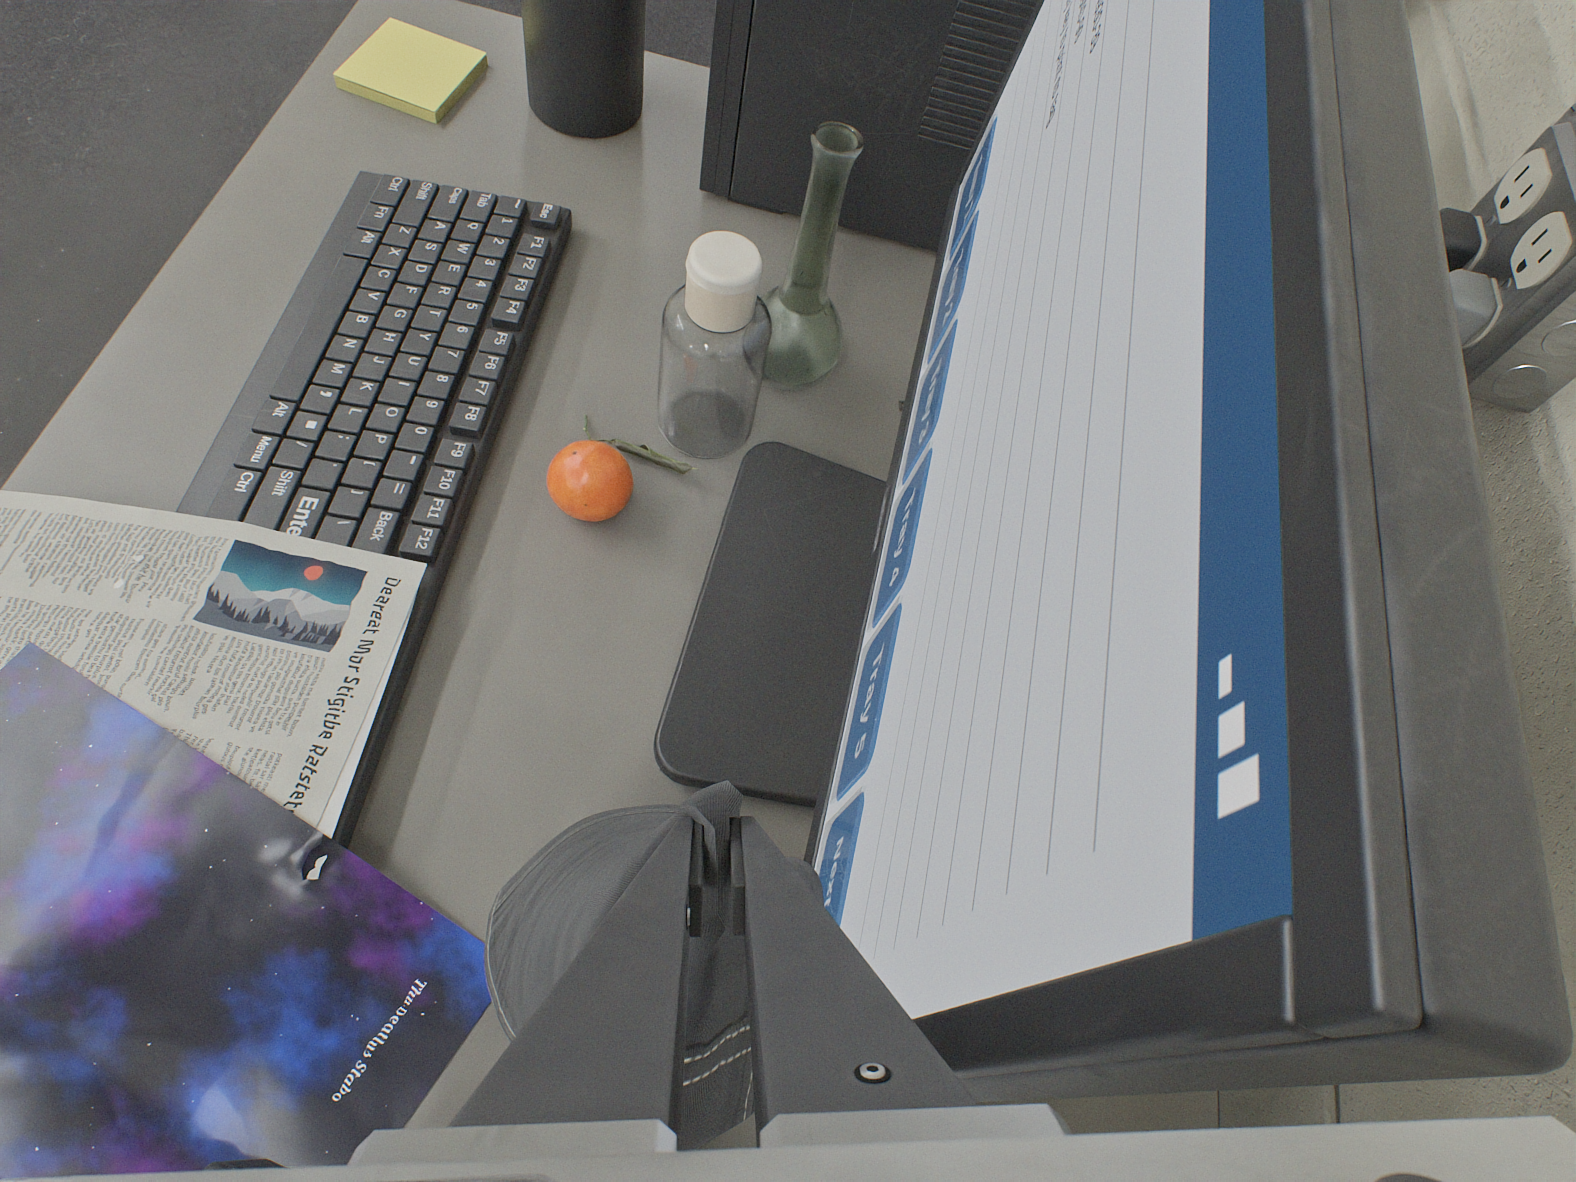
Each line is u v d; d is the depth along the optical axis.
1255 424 0.142
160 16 1.782
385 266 0.594
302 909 0.418
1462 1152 0.064
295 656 0.467
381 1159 0.077
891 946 0.237
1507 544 0.492
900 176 0.646
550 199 0.668
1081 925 0.147
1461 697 0.104
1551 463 0.476
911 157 0.633
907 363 0.646
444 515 0.514
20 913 0.391
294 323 0.575
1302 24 0.165
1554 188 0.453
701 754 0.484
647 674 0.515
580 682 0.507
